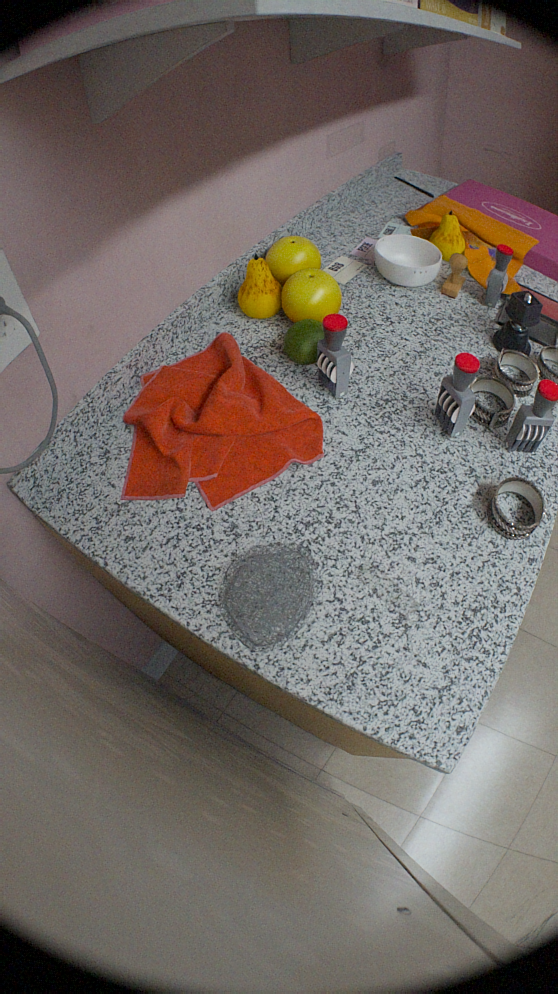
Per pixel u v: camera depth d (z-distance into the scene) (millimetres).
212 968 57
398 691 432
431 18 253
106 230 480
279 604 468
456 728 406
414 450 578
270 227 774
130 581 505
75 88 312
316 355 625
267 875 145
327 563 508
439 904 200
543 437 530
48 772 121
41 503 562
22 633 330
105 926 55
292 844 224
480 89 1064
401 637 461
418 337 686
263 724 1149
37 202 373
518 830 917
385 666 447
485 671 434
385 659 450
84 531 539
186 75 415
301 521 535
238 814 236
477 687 426
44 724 167
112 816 121
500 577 487
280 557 514
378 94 812
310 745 1113
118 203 470
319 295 640
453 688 429
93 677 410
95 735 213
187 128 481
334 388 609
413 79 902
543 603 1269
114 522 544
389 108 891
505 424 595
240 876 130
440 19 266
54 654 362
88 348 557
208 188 587
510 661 1189
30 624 410
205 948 65
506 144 1201
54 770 126
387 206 936
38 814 87
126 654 1018
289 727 1142
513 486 526
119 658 937
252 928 87
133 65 281
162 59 268
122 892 74
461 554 504
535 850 870
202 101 468
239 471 569
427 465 566
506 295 750
